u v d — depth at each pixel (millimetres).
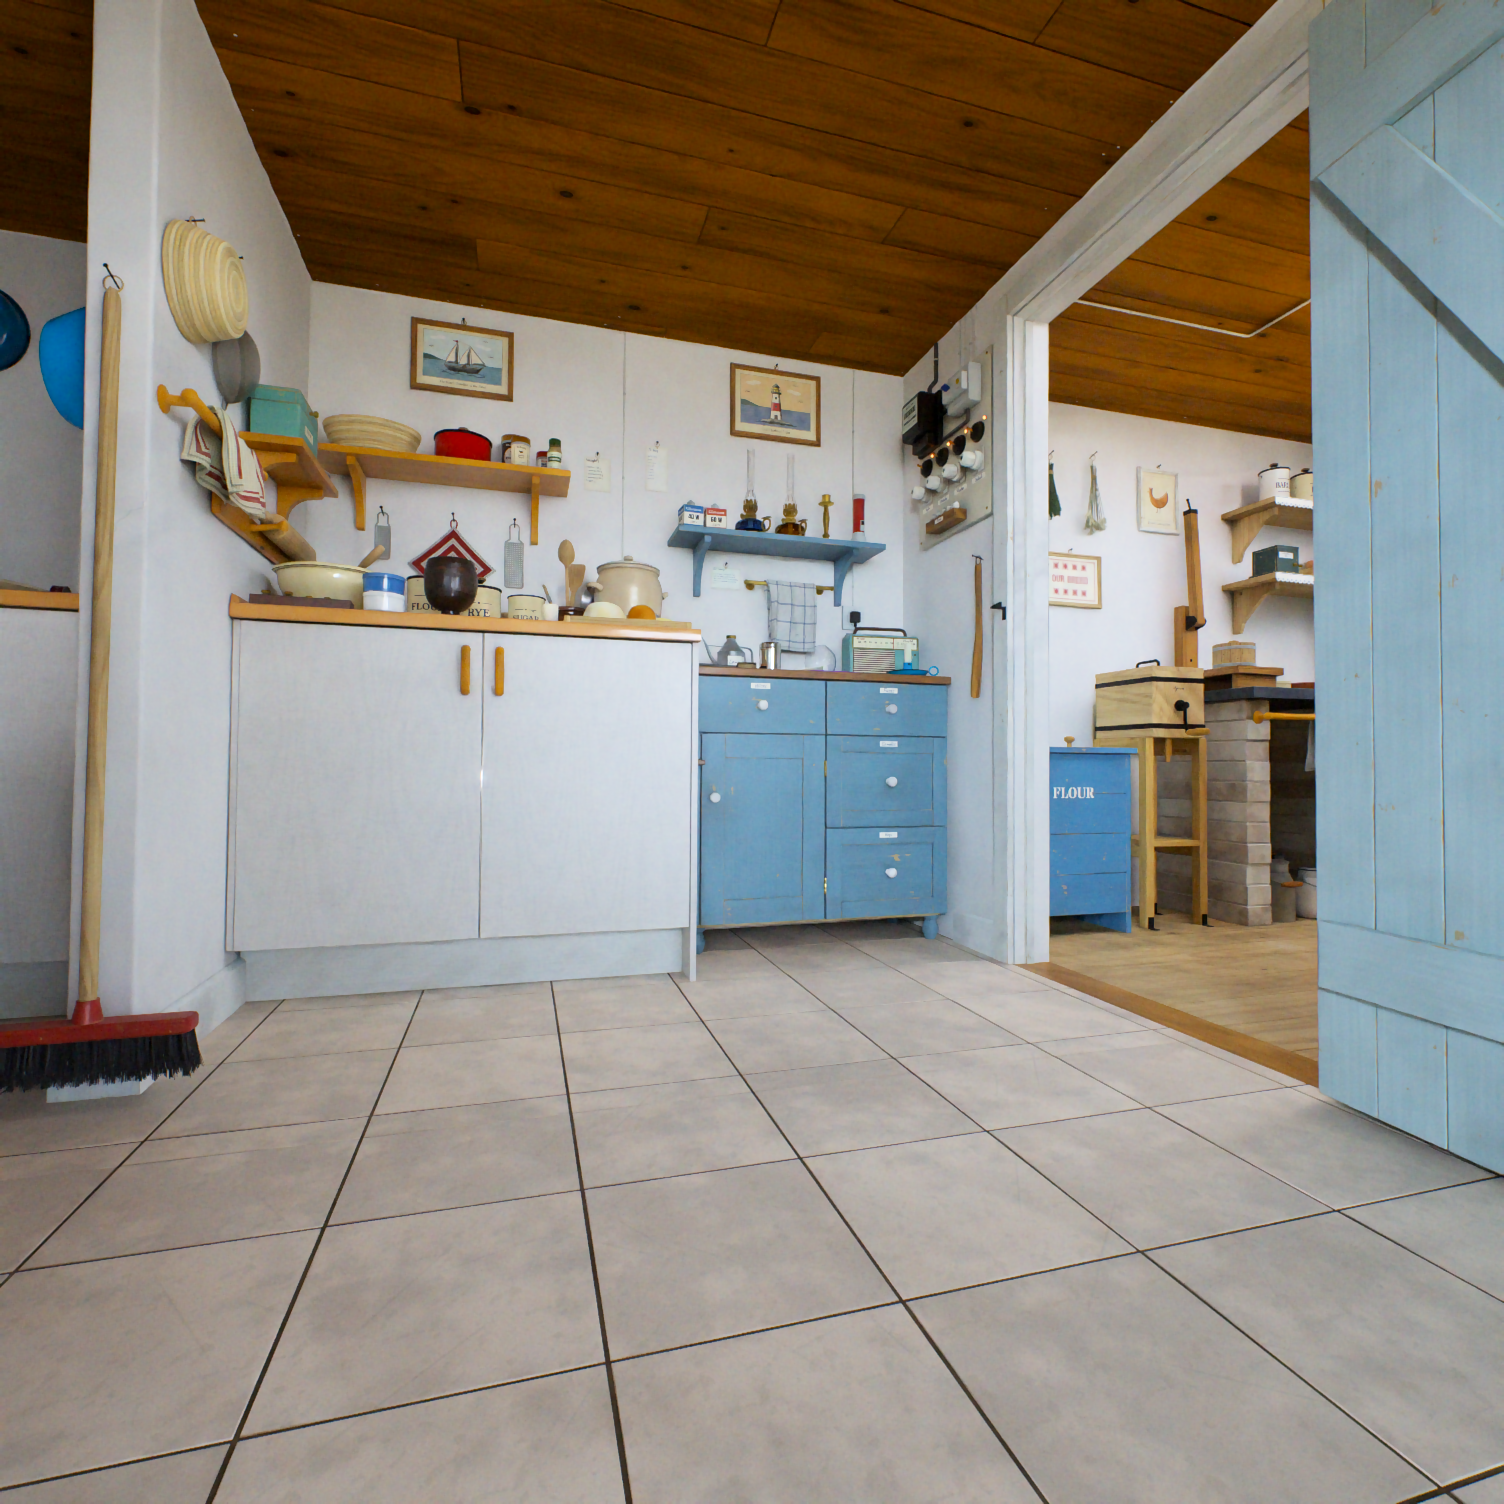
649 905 1936
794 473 2708
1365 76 1207
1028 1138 1149
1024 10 1455
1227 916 2777
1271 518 3102
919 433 2529
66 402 1378
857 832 2360
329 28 1500
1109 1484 595
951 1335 750
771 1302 794
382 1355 719
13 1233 901
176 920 1442
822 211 1986
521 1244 887
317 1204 964
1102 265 1976
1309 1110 1249
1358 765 1226
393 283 2297
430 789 1798
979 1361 717
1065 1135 1159
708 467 2619
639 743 1937
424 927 1788
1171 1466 610
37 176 1885
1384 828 1185
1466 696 1076
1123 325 2489
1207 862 2861
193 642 1503
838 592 2715
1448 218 1089
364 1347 729
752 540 2494
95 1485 588
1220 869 2807
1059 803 2512
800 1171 1051
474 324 2415
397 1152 1095
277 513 1993
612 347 2537
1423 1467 611
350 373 2314
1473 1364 718
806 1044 1530
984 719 2314
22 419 2083
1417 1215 957
